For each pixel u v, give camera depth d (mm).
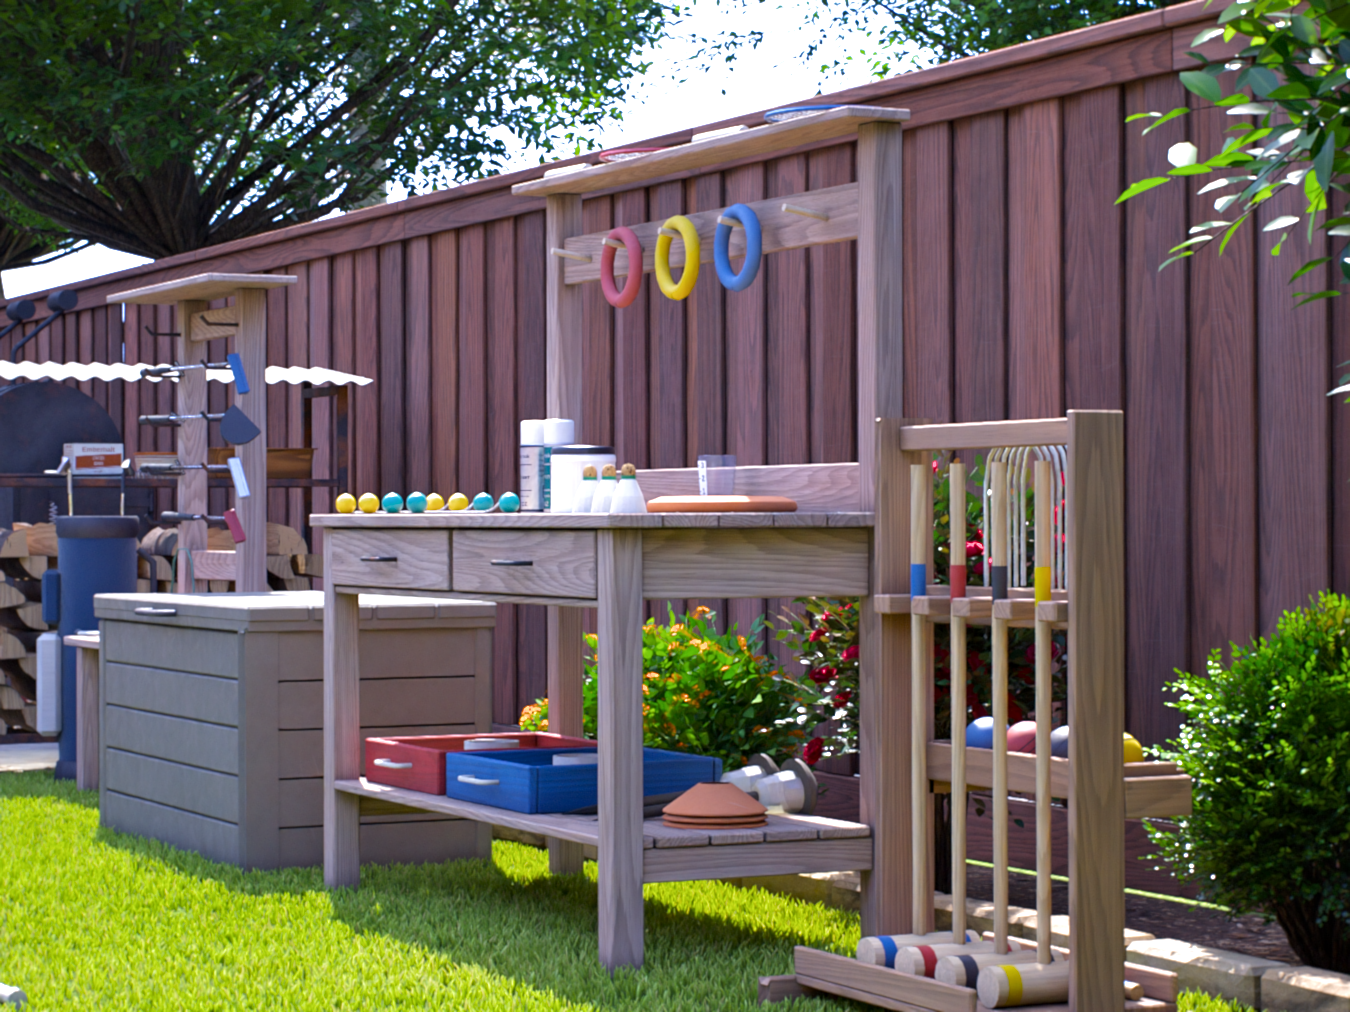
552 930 5968
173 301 9121
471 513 6414
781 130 5796
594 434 9100
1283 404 6209
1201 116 6477
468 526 5922
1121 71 6677
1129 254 6714
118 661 7866
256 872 6872
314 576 10184
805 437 7971
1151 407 6614
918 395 7464
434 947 5616
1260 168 3260
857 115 5583
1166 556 6566
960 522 4974
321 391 10297
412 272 10380
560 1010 4971
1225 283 6378
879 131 5637
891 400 5646
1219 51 6366
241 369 8457
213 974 5426
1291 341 6186
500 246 9726
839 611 6426
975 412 7239
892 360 5648
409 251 10455
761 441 8179
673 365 8637
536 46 19966
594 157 9001
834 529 5616
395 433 10516
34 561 9708
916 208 7502
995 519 4867
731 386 8369
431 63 21189
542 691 9440
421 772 6340
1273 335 6263
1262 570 6299
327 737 6666
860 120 5629
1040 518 4755
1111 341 6744
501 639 9713
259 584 8595
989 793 7185
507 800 5948
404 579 6255
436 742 6678
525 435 6776
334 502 11088
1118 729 4698
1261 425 6300
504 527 6083
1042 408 6985
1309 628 5266
